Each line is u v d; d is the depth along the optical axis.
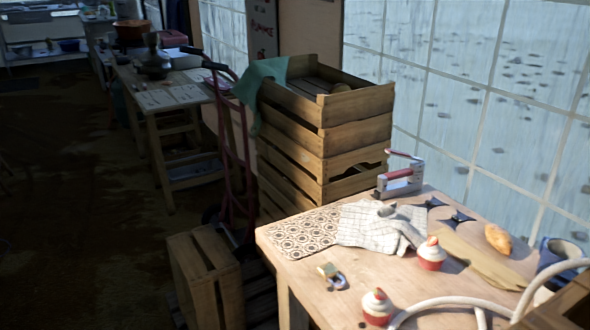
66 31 6.360
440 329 0.836
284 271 1.016
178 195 2.899
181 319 1.748
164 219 2.642
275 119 1.523
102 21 4.648
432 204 1.226
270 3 2.092
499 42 1.142
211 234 1.627
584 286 0.671
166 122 4.116
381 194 1.257
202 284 1.411
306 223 1.155
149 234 2.503
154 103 2.365
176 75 2.889
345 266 1.005
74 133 3.880
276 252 1.052
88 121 4.151
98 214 2.691
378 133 1.401
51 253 2.344
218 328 1.539
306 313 1.246
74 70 5.918
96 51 4.433
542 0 1.012
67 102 4.673
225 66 1.700
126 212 2.712
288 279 1.005
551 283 0.820
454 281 0.957
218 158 3.122
